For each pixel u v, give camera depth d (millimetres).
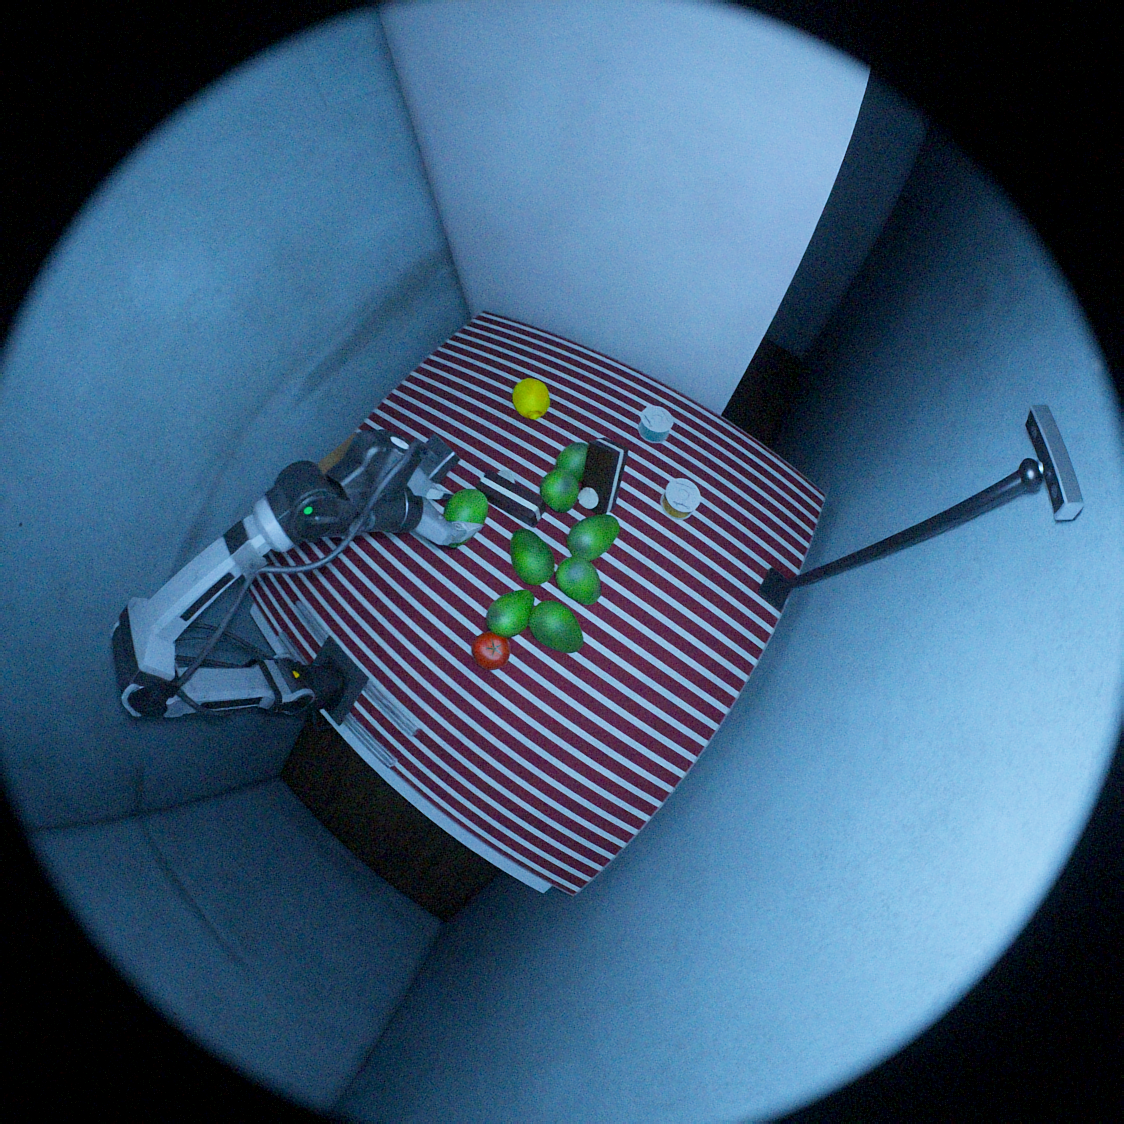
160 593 168
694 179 252
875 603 337
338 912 734
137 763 381
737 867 274
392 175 342
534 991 288
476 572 601
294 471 245
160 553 421
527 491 573
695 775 540
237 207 162
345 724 530
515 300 744
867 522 435
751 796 359
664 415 608
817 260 944
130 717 372
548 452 647
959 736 116
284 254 325
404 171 350
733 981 124
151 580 412
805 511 587
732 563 574
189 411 361
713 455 626
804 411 1151
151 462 325
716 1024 81
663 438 633
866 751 224
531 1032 179
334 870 947
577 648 528
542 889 457
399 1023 304
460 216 514
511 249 575
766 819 299
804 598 556
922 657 209
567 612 517
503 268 646
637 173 285
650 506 608
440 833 1160
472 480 644
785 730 391
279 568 244
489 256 622
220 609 656
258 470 605
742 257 343
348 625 594
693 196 284
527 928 532
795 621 547
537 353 716
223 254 217
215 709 267
